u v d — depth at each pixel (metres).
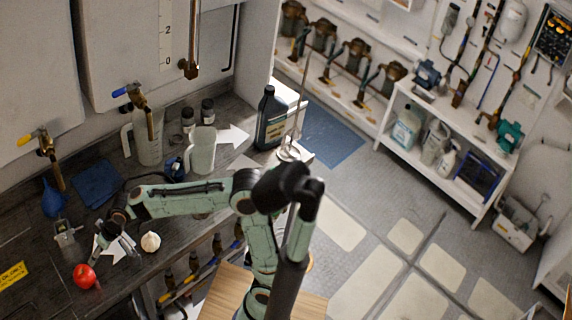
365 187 2.599
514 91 2.301
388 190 2.619
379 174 2.716
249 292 0.935
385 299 2.006
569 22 1.764
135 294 1.708
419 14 2.627
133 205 0.672
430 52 2.678
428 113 2.913
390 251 2.251
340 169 2.680
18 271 0.840
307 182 0.530
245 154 1.355
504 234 2.458
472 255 2.322
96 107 0.793
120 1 0.689
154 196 0.677
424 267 2.199
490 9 2.203
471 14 2.321
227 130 1.425
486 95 2.476
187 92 1.422
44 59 0.613
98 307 0.846
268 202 0.522
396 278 2.118
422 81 2.567
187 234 1.080
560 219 2.332
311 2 3.290
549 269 2.041
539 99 2.177
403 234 2.360
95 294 0.879
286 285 0.627
